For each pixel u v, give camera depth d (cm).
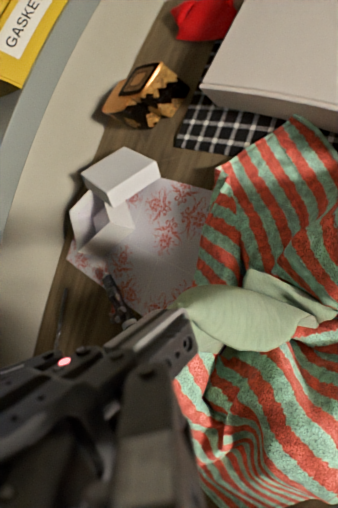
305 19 27.0
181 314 12.5
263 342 14.9
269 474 19.0
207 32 42.8
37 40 22.9
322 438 16.1
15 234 52.0
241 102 34.4
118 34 51.1
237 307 15.0
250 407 21.3
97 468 7.1
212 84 34.6
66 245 59.1
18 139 25.0
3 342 56.6
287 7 28.6
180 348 11.0
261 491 23.9
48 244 57.9
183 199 41.7
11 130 24.2
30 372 8.5
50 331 58.8
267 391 20.6
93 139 57.0
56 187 55.0
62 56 24.6
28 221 53.1
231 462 27.6
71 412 6.7
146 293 43.4
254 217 32.6
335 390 19.5
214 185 36.5
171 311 12.5
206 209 37.7
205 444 26.3
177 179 43.1
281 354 23.4
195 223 39.8
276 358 23.0
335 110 24.5
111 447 7.4
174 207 42.5
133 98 41.7
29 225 53.5
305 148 30.8
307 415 17.8
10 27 20.5
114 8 47.9
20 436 5.4
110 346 10.6
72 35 24.3
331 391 19.6
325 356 24.9
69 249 58.0
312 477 15.6
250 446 24.3
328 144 29.0
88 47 48.2
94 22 46.6
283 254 23.5
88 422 7.0
